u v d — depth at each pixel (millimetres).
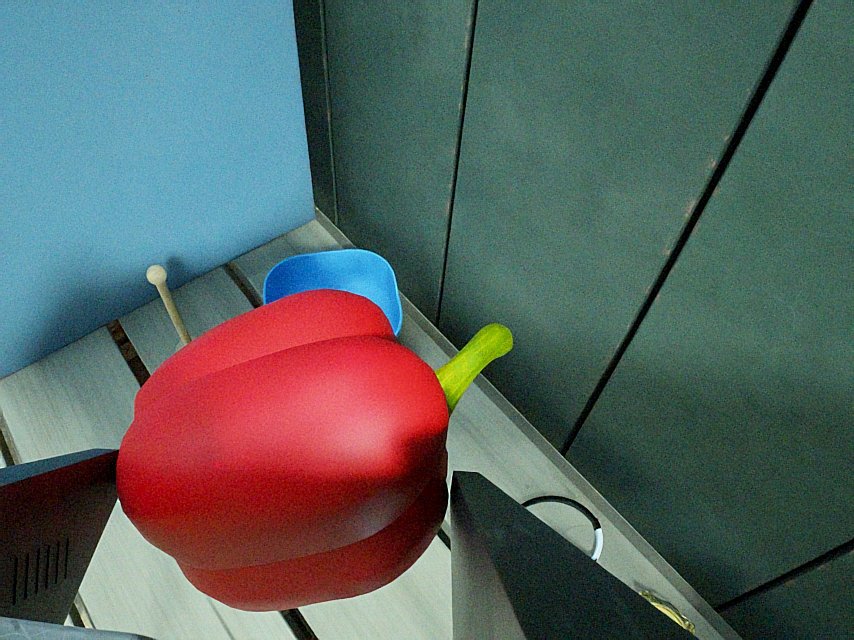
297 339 137
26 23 294
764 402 284
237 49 388
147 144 391
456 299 481
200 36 365
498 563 82
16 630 50
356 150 492
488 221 394
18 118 324
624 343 357
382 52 393
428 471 127
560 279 364
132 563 364
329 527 123
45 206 371
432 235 462
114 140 374
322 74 472
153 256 458
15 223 364
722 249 262
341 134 499
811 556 305
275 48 406
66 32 311
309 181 515
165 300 385
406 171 445
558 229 343
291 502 118
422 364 128
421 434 121
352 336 137
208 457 121
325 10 422
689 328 301
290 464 117
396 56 383
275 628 348
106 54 334
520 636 61
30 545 111
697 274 280
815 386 256
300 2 443
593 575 79
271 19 389
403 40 369
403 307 497
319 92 492
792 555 316
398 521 134
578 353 387
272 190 494
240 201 479
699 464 344
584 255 337
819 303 236
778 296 250
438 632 351
